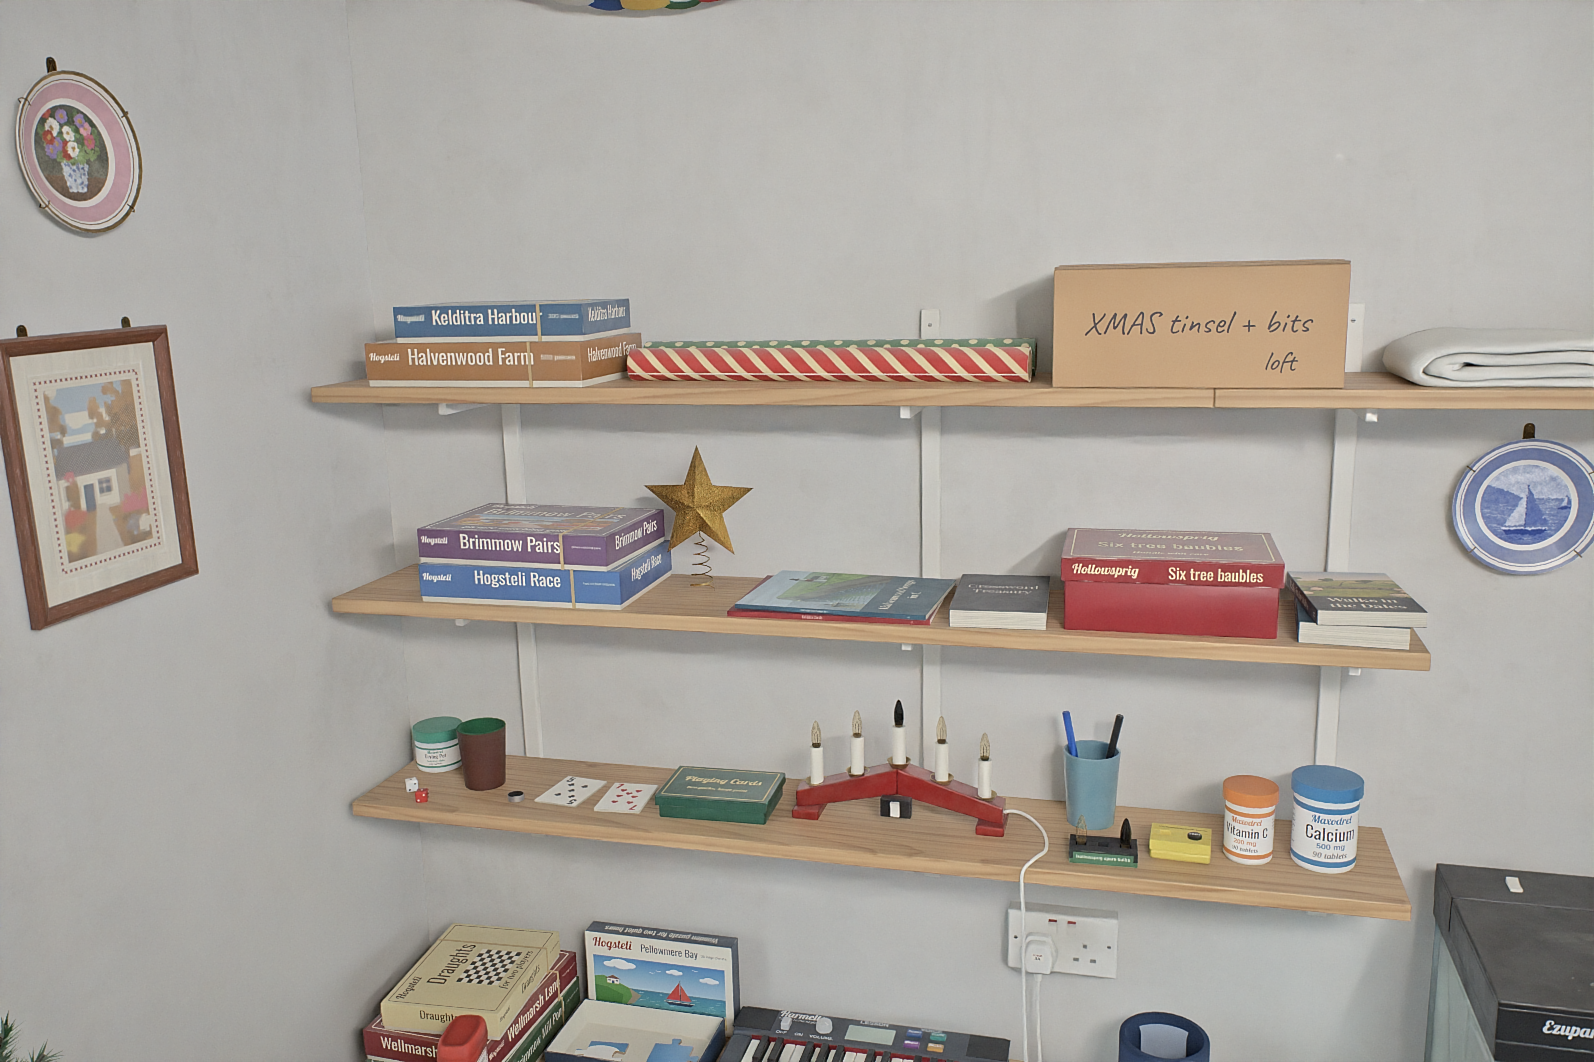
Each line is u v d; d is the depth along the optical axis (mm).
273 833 1690
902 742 1660
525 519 1731
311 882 1770
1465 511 1524
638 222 1738
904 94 1614
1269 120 1513
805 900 1879
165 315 1478
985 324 1646
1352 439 1547
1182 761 1693
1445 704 1593
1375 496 1565
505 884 2011
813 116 1649
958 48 1587
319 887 1788
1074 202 1588
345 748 1837
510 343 1589
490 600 1672
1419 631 1583
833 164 1655
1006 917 1802
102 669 1404
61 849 1358
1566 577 1528
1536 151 1448
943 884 1817
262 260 1635
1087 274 1401
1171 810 1694
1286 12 1485
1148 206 1566
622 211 1741
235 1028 1630
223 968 1605
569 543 1626
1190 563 1442
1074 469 1653
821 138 1652
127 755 1443
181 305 1502
